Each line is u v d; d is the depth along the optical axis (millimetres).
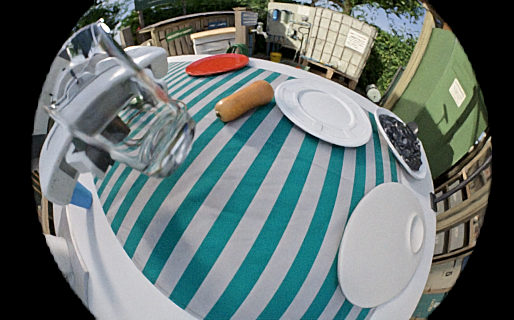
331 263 133
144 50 80
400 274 81
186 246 138
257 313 93
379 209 155
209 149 221
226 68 380
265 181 197
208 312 85
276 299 107
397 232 130
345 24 953
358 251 123
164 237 138
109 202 141
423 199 177
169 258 123
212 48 970
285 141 239
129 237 122
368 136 240
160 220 150
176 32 992
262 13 2023
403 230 129
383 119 268
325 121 267
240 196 183
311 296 107
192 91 324
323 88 343
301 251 145
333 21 1018
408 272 76
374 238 131
